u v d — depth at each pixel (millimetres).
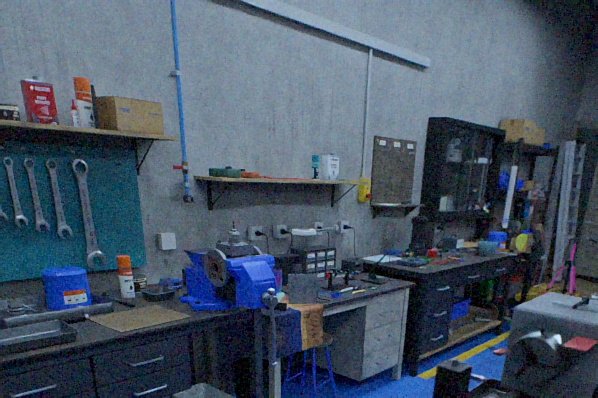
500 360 4435
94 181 2372
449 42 4240
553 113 6330
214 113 2783
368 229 4140
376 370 3622
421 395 3645
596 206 7088
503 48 4940
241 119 2924
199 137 2756
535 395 1361
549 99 6115
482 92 4880
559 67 6067
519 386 1382
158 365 2166
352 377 3554
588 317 1252
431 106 4310
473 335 4630
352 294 3172
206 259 2239
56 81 2172
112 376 2017
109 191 2437
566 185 7119
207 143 2803
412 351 3896
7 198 2127
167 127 2604
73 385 1905
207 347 3158
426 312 3815
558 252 7024
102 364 1970
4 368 1706
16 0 1990
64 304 2204
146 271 2748
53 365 1833
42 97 2042
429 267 3856
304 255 3332
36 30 2066
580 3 5992
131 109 2244
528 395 1443
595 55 6637
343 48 3362
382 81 3748
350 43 3396
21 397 1774
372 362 3550
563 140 6591
